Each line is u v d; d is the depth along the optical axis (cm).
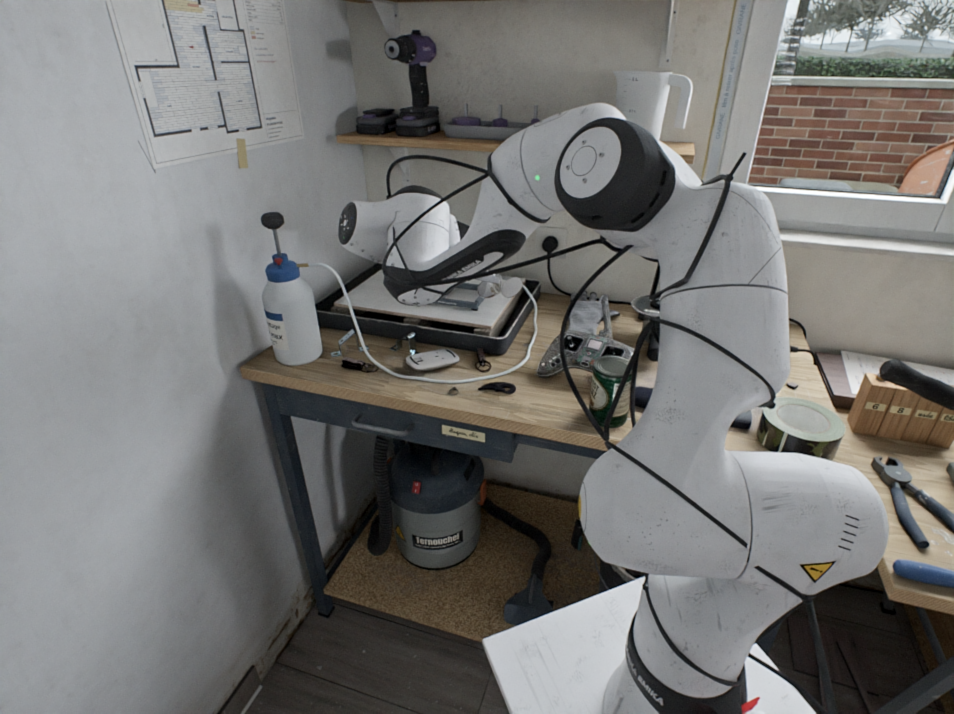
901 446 106.3
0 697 78.5
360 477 177.1
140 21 83.1
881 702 135.5
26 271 73.3
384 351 119.7
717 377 44.0
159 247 92.5
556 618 74.4
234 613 126.3
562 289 149.8
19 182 70.9
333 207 139.6
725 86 123.5
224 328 109.7
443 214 82.4
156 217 91.1
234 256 109.3
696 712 51.9
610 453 47.4
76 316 80.7
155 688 106.5
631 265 140.7
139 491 96.1
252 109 107.7
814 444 85.1
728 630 47.5
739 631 47.0
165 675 108.6
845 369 125.2
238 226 109.1
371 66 136.9
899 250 119.6
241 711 132.8
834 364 127.2
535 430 97.2
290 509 141.7
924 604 77.9
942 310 123.6
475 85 131.4
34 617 81.5
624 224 50.1
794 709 64.2
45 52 71.5
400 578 153.3
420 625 154.0
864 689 137.4
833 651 147.1
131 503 94.9
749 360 43.8
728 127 125.4
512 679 67.1
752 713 55.2
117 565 94.0
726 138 126.5
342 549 172.4
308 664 144.0
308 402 114.7
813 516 41.9
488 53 127.2
